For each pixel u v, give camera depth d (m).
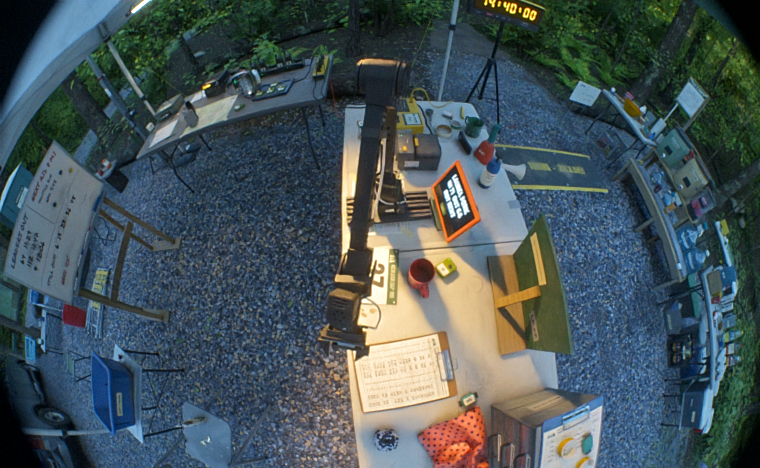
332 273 1.573
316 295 1.513
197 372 1.232
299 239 1.671
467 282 0.802
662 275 1.535
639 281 1.520
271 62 2.628
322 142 2.064
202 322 1.394
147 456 0.757
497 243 0.875
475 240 0.865
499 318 0.737
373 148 0.396
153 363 1.202
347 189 0.950
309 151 2.023
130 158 2.066
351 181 0.965
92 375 0.494
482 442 0.517
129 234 1.199
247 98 1.285
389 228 0.880
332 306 0.445
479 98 1.909
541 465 0.318
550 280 0.511
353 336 0.509
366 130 0.383
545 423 0.369
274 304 1.484
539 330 0.585
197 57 3.410
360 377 0.671
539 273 0.581
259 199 1.812
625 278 1.537
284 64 1.375
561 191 1.897
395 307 0.769
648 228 1.774
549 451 0.332
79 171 0.564
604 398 1.134
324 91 1.257
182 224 1.729
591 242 1.686
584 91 1.809
